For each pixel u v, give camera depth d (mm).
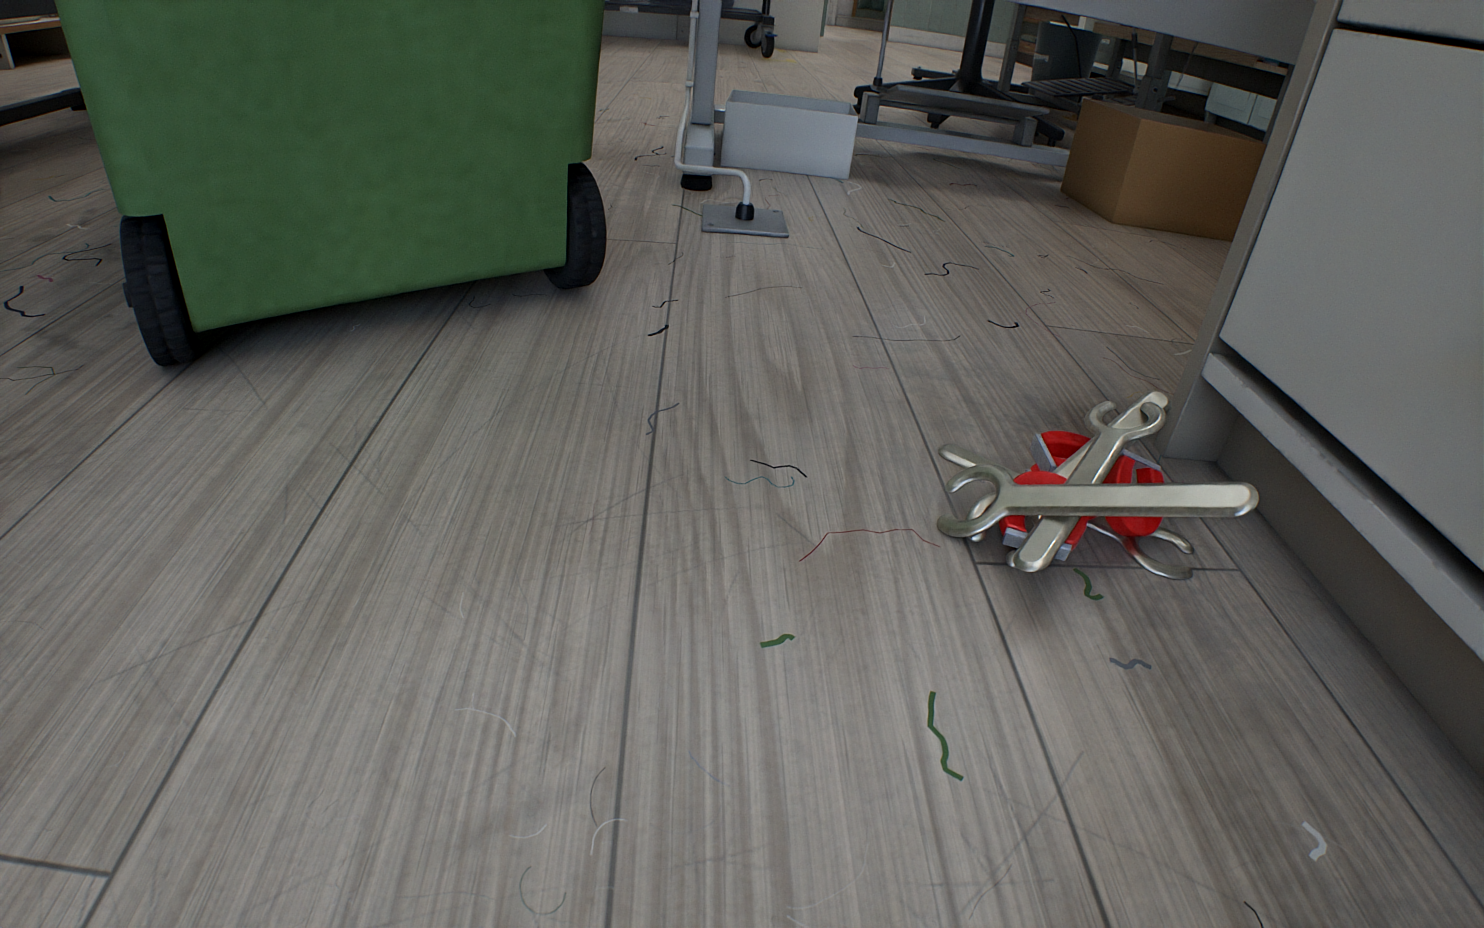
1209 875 276
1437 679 350
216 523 395
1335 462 390
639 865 269
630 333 636
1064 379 649
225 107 438
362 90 482
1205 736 337
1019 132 1362
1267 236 443
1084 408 607
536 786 292
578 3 529
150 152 426
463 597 373
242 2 411
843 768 313
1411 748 334
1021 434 560
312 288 539
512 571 392
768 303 716
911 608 398
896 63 3348
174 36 399
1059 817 298
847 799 301
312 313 625
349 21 452
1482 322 296
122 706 290
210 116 436
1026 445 548
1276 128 428
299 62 449
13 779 253
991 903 265
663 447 501
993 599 409
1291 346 422
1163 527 473
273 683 314
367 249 547
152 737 281
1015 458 531
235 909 232
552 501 444
